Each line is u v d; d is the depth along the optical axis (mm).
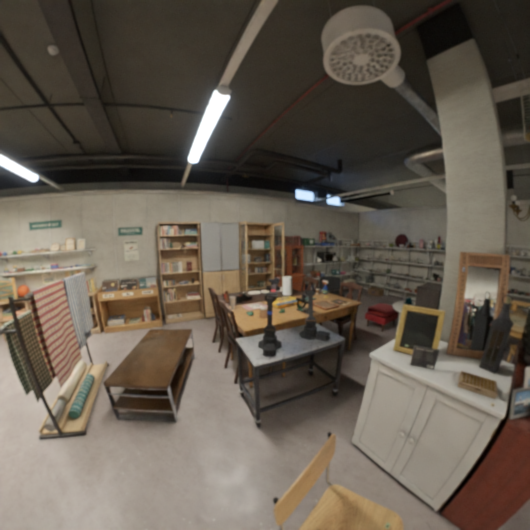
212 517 773
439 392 761
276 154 3325
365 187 6120
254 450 1295
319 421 1570
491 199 848
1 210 2251
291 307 2569
